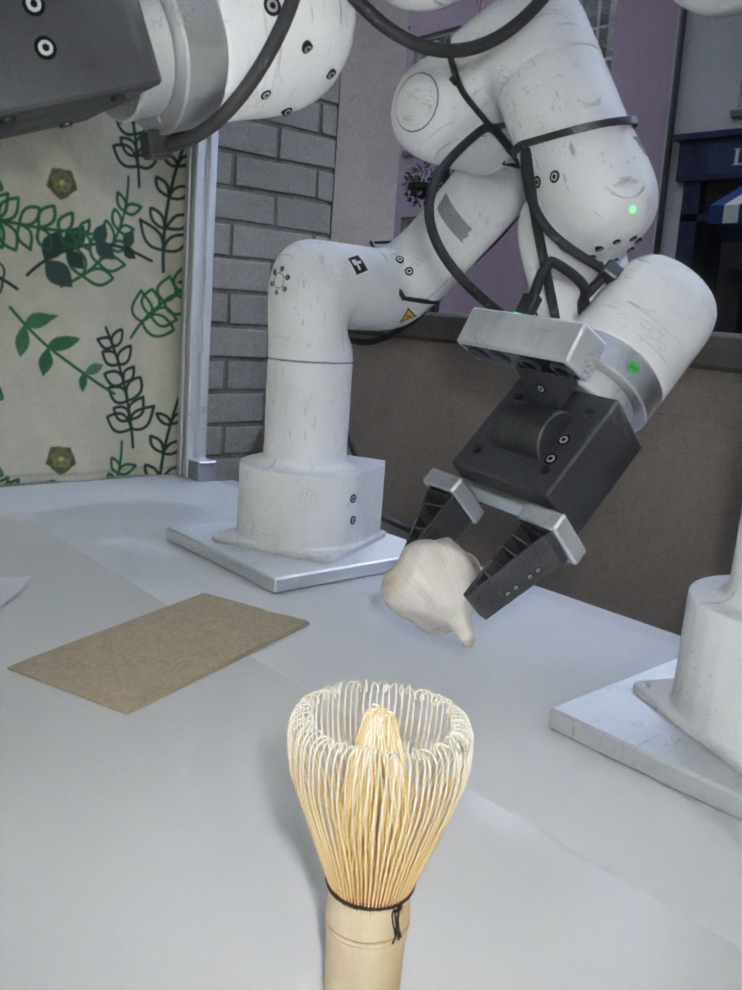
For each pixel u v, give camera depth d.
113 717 0.485
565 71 0.564
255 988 0.296
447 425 1.826
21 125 0.346
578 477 0.506
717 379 1.363
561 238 0.560
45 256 1.033
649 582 1.487
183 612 0.651
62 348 1.063
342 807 0.281
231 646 0.593
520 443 0.520
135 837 0.377
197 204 1.100
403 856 0.277
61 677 0.525
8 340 1.022
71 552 0.791
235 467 2.028
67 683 0.518
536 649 0.639
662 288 0.539
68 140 1.017
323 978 0.303
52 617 0.629
